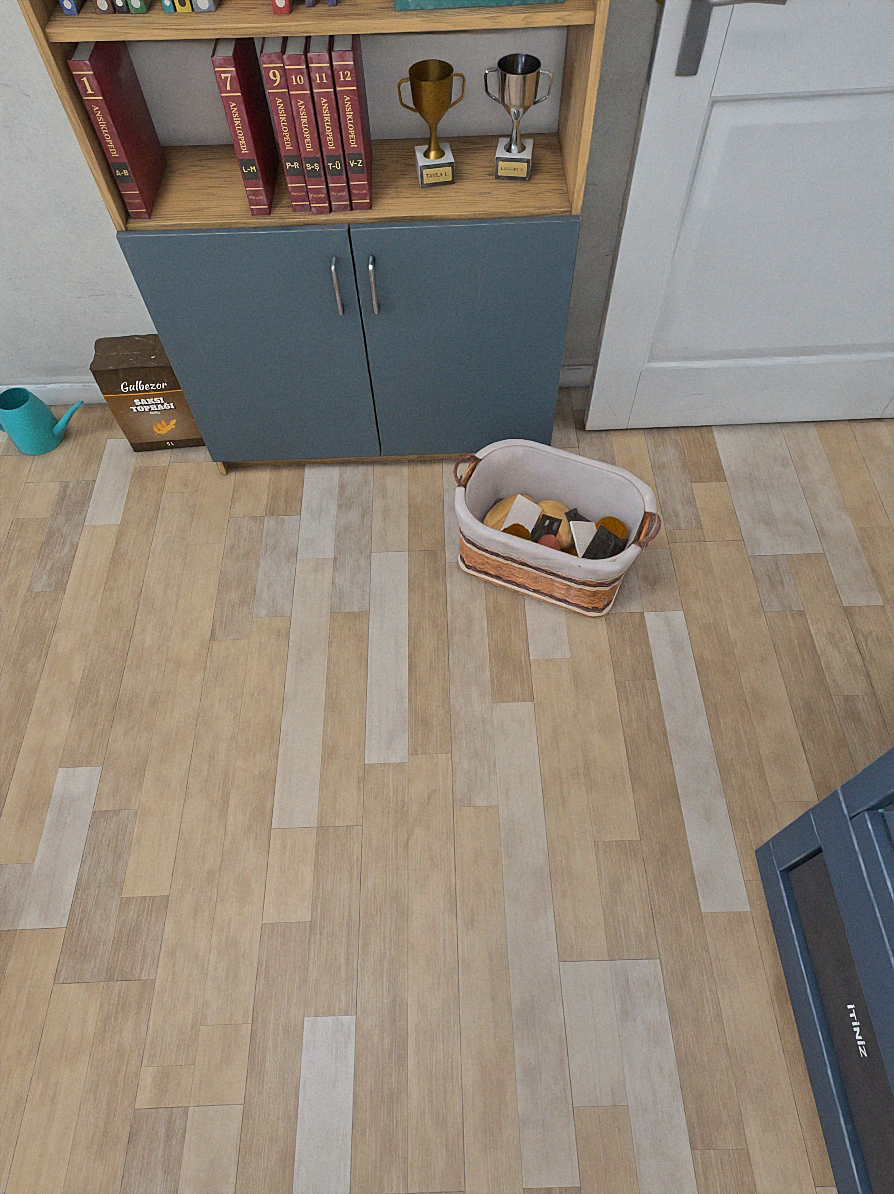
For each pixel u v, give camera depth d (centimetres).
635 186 155.1
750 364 195.8
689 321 184.0
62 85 127.2
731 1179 127.3
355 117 135.5
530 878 152.3
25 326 203.1
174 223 148.8
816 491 201.9
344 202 148.1
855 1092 116.3
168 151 162.0
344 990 142.7
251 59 139.1
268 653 180.2
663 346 190.4
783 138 148.5
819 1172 127.6
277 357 173.1
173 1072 136.7
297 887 152.4
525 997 141.4
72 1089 135.8
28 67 152.1
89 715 172.9
